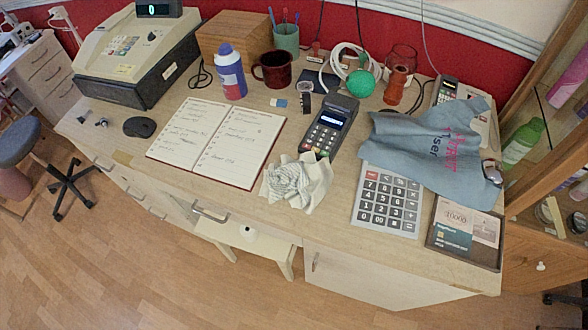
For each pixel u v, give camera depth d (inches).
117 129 25.52
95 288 43.84
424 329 40.20
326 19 28.49
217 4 31.20
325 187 20.12
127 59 24.10
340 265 25.37
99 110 27.38
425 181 19.95
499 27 20.69
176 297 43.87
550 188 17.70
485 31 21.70
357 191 20.49
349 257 21.95
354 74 24.46
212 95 27.42
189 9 27.50
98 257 47.27
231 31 25.95
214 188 21.54
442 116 23.12
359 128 24.52
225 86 25.08
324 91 26.59
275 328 41.41
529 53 21.13
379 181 20.73
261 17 27.39
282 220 20.03
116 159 23.68
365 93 24.90
